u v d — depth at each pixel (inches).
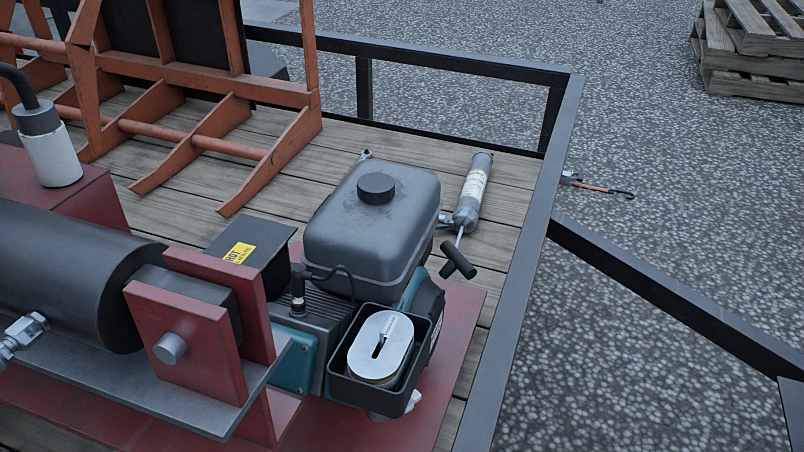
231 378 19.71
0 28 57.51
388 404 26.32
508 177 64.53
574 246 59.16
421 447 34.64
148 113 72.37
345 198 32.31
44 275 19.83
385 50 67.89
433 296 35.38
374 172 32.81
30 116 37.84
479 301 44.79
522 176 64.75
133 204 59.10
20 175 42.65
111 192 44.19
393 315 29.39
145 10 72.01
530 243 37.83
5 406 39.50
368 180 32.11
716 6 146.45
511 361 29.86
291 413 26.00
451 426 38.86
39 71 79.81
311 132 70.08
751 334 47.53
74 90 73.56
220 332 18.23
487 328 46.23
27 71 78.12
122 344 20.75
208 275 20.12
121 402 21.37
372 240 29.43
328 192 61.54
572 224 59.46
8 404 26.41
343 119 75.72
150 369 22.23
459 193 61.69
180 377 21.08
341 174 64.39
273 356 22.41
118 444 24.62
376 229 30.04
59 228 21.07
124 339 20.79
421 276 35.91
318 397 37.40
